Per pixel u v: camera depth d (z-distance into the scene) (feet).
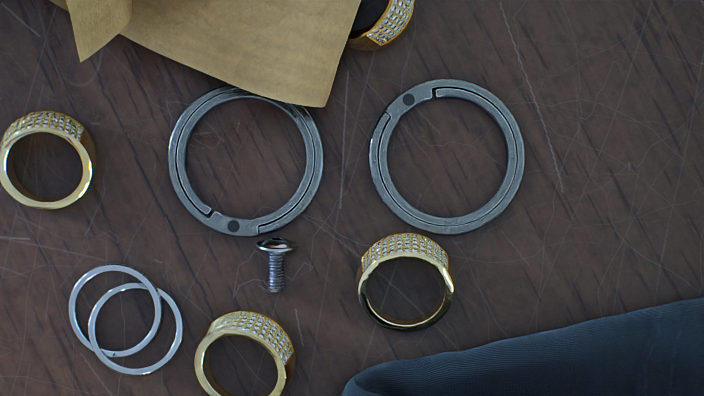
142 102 1.382
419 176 1.377
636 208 1.375
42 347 1.371
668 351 1.324
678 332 1.322
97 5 1.245
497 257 1.373
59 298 1.373
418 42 1.383
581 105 1.380
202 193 1.377
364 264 1.339
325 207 1.376
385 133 1.370
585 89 1.381
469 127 1.379
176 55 1.343
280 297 1.372
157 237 1.375
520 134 1.369
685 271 1.372
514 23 1.384
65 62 1.384
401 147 1.379
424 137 1.379
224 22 1.324
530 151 1.378
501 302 1.371
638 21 1.384
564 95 1.380
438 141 1.379
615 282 1.372
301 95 1.321
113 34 1.262
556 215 1.375
